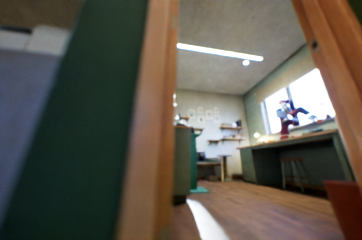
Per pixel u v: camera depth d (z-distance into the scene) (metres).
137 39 0.364
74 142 0.260
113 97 0.302
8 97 0.416
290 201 1.351
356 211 0.593
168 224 0.369
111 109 0.293
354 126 0.538
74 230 0.220
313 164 2.071
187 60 2.677
